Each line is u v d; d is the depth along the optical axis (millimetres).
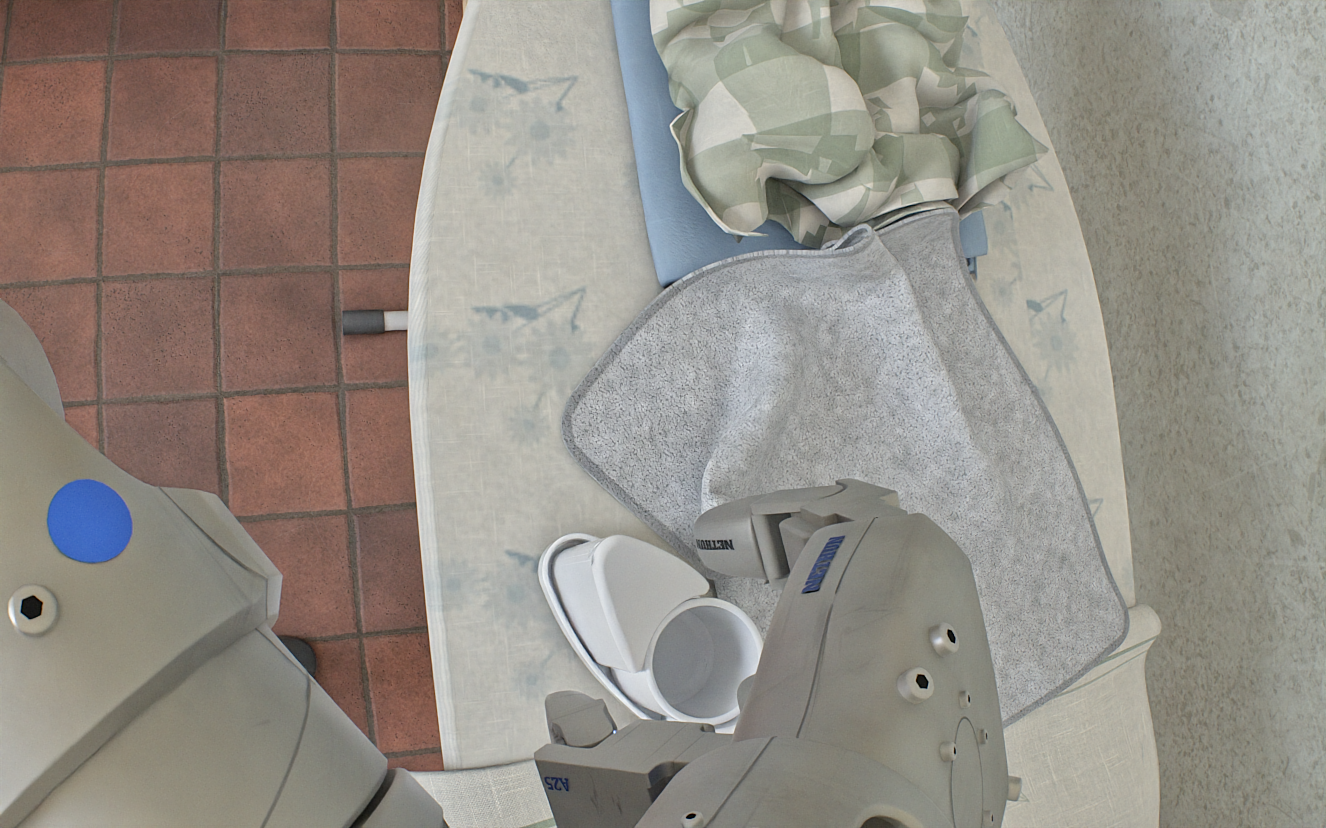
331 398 1193
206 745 104
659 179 402
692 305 406
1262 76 567
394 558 1197
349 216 1226
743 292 415
